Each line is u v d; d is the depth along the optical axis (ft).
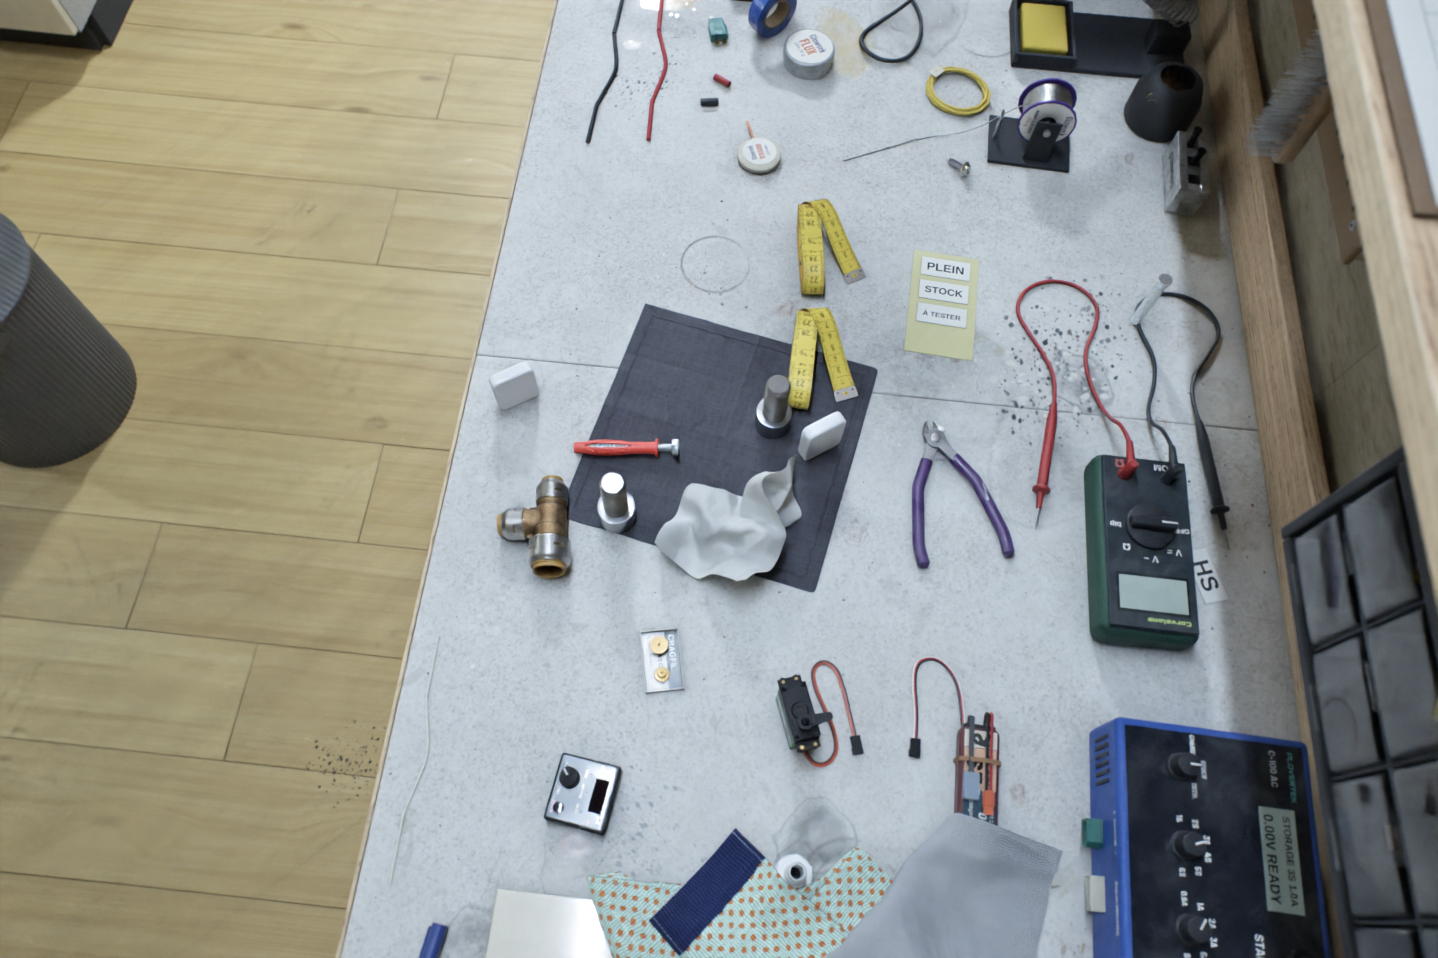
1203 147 3.056
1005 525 2.623
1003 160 3.148
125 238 6.393
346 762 5.084
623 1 3.411
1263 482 2.717
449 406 5.935
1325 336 2.641
